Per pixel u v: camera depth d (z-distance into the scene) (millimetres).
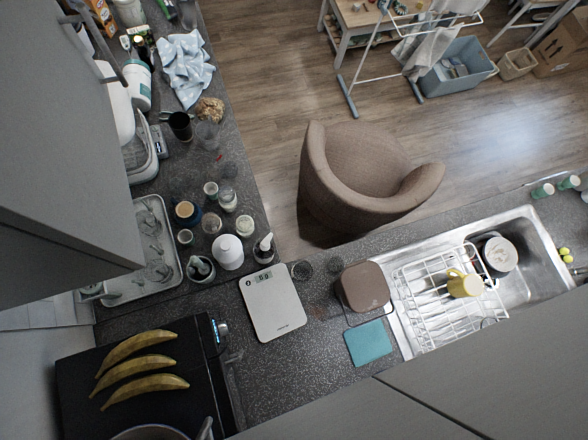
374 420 373
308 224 2126
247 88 2378
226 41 2480
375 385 486
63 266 393
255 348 1022
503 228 1419
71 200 341
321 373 1026
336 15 2292
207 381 740
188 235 1077
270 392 991
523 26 2685
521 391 324
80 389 703
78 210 350
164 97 1246
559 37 2554
